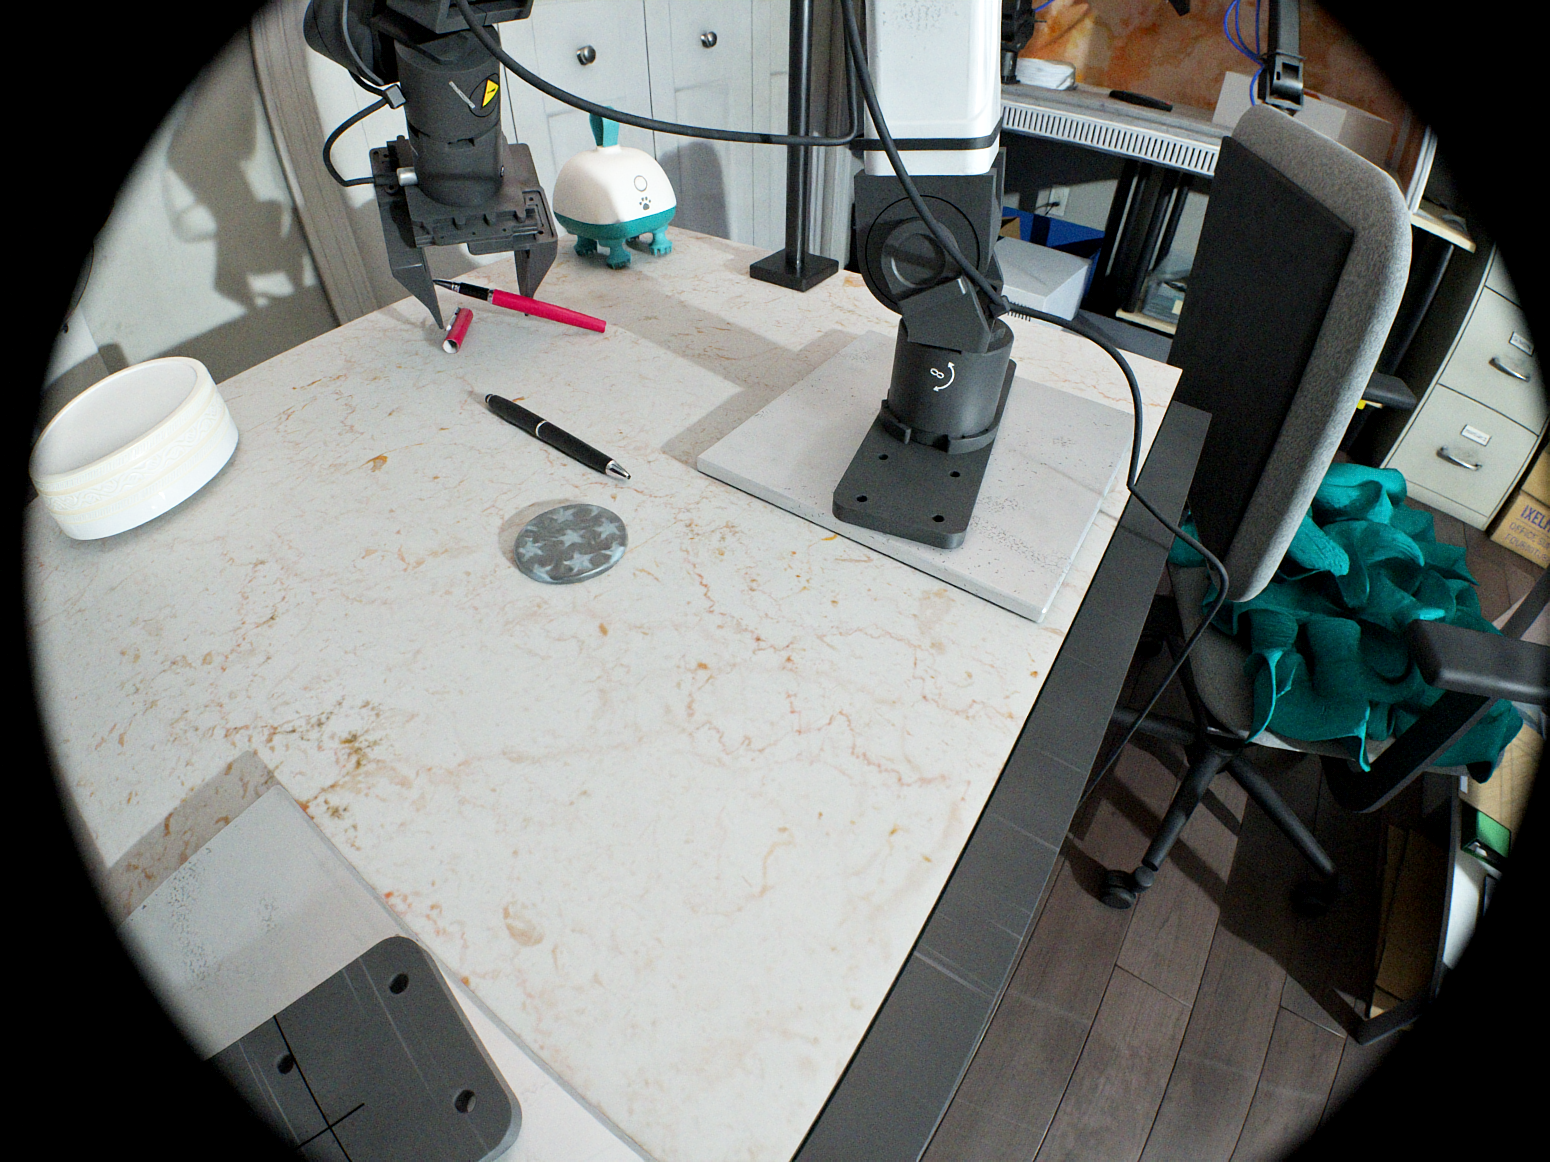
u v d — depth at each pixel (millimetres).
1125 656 301
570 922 212
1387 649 716
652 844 232
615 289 575
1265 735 705
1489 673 492
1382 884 995
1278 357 526
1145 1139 764
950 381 345
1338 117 1127
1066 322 320
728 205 1783
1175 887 1016
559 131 1274
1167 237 2313
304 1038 163
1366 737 688
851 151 2051
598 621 305
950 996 201
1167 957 938
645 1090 178
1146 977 919
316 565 326
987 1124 789
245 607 304
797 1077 182
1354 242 423
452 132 355
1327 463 504
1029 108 1312
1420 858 1008
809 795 247
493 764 252
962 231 293
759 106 1698
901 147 276
